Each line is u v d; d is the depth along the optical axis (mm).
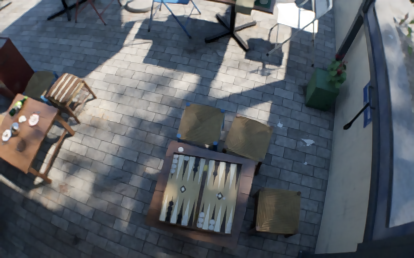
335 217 1782
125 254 1967
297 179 2202
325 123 2409
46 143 2353
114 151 2317
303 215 2079
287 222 1781
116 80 2620
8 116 1984
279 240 2005
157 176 2227
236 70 2646
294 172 2227
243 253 1973
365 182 1469
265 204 1831
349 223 1519
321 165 2247
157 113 2461
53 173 2232
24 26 3114
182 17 2974
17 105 1949
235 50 2753
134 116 2452
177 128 2399
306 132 2374
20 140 1887
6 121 1964
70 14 3117
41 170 2242
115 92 2562
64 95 2170
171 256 1968
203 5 3063
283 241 2001
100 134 2384
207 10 3022
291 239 2004
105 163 2273
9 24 3187
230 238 1611
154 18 2980
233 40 2812
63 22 3057
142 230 2049
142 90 2564
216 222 1647
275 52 2746
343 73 1990
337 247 1568
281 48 2772
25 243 1955
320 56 2740
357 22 1902
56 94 2175
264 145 2003
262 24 2923
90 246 1983
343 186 1810
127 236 2027
